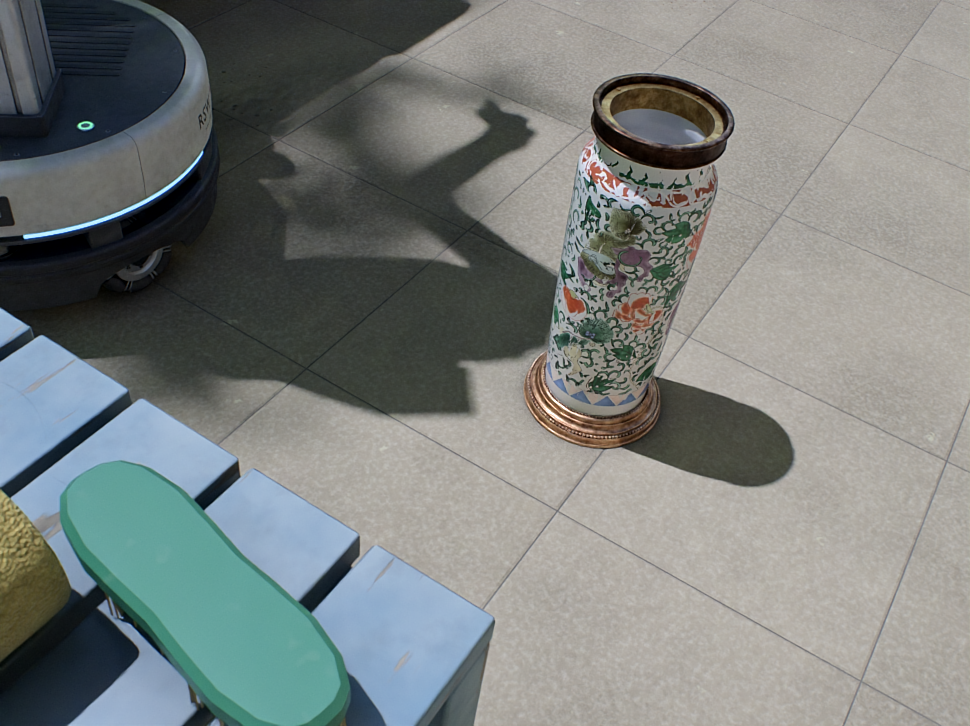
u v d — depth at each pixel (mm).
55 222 1240
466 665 476
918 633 1159
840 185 1833
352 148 1744
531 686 1060
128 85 1336
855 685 1102
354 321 1432
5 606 395
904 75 2185
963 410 1439
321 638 417
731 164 1843
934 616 1178
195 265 1480
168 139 1300
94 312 1388
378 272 1514
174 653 408
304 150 1724
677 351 1464
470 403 1343
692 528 1234
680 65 2098
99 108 1290
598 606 1140
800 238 1699
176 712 434
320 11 2094
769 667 1107
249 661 406
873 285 1628
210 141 1444
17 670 449
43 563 407
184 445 540
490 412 1336
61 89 1292
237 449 1244
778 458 1333
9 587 395
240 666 404
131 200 1292
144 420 550
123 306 1403
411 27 2086
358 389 1339
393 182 1685
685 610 1149
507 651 1087
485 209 1659
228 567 436
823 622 1156
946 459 1366
